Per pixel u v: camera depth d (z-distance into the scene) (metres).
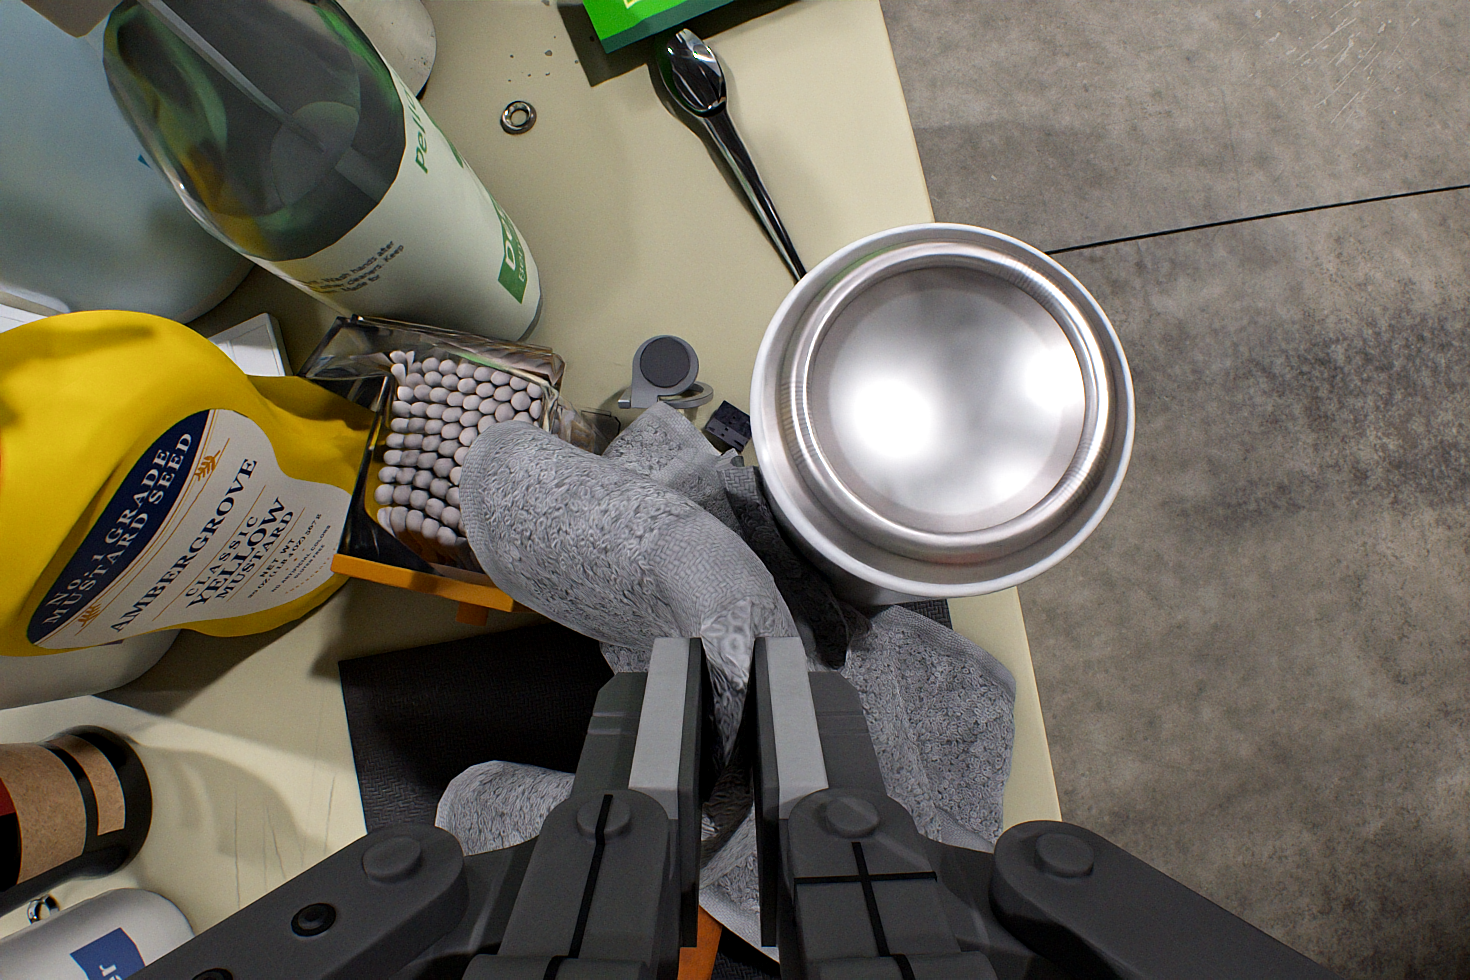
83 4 0.108
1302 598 1.305
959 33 1.411
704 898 0.259
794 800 0.084
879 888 0.069
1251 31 1.380
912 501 0.137
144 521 0.189
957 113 1.400
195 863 0.305
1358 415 1.320
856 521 0.132
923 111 1.404
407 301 0.226
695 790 0.090
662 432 0.254
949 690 0.284
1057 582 1.333
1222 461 1.330
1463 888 1.250
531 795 0.155
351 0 0.257
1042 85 1.395
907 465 0.141
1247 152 1.364
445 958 0.068
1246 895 1.276
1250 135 1.366
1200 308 1.350
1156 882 0.068
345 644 0.308
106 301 0.281
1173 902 0.066
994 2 1.411
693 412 0.306
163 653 0.307
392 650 0.306
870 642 0.252
